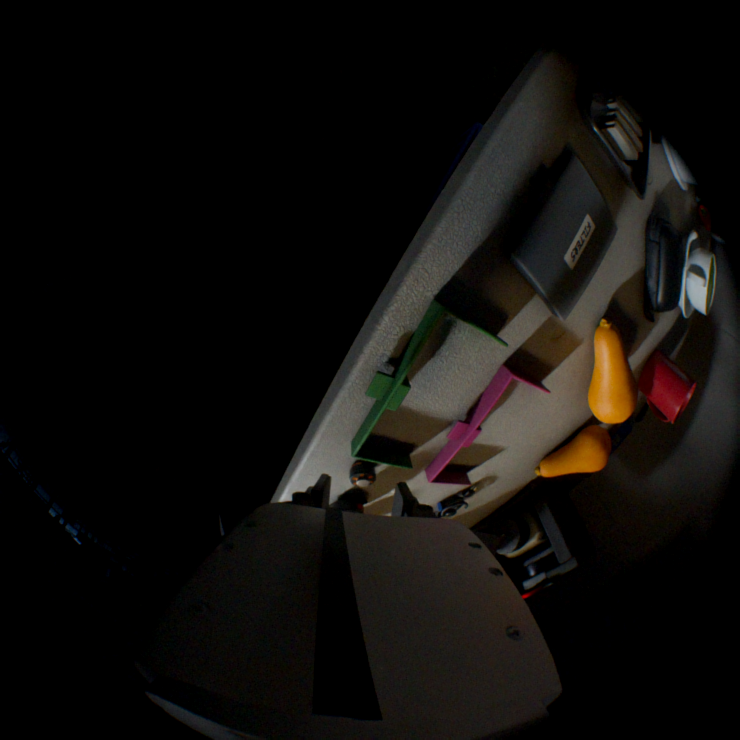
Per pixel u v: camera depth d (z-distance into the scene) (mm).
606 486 365
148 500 805
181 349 907
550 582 186
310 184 617
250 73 277
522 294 144
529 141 76
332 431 207
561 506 263
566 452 232
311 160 565
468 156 108
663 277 87
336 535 67
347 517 91
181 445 988
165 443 1025
